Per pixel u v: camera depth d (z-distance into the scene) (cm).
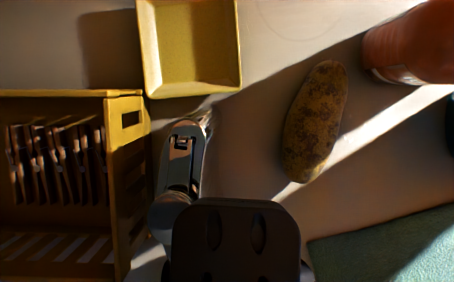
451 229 27.3
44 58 26.9
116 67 26.7
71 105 26.9
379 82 24.8
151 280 30.1
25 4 26.2
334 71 23.2
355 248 28.0
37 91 18.8
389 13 25.0
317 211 28.1
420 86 25.8
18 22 26.4
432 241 27.6
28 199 27.7
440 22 15.9
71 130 27.2
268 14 25.4
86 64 26.8
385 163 27.1
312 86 23.5
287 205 28.1
